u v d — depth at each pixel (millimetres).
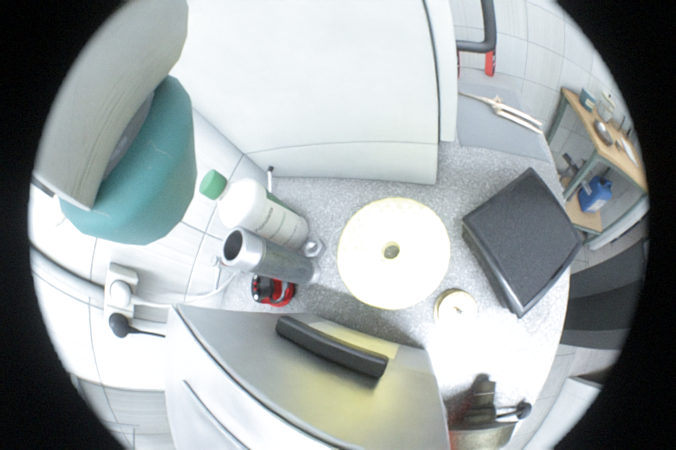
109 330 96
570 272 561
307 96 182
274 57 135
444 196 259
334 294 268
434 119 161
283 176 406
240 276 351
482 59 420
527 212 153
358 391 76
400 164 252
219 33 99
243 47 122
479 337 169
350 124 210
